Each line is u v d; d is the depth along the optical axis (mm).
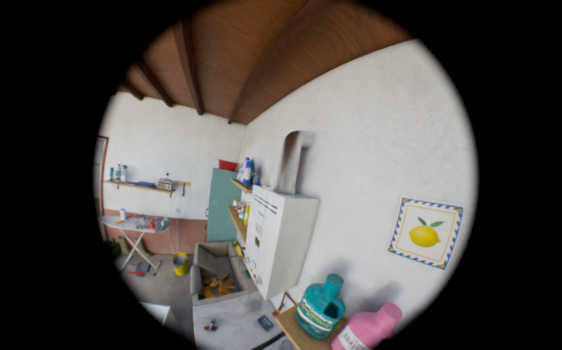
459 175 123
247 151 1682
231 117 1584
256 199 575
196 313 367
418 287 138
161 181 1224
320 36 337
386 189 302
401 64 228
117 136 734
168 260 1215
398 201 264
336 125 501
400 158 273
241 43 428
